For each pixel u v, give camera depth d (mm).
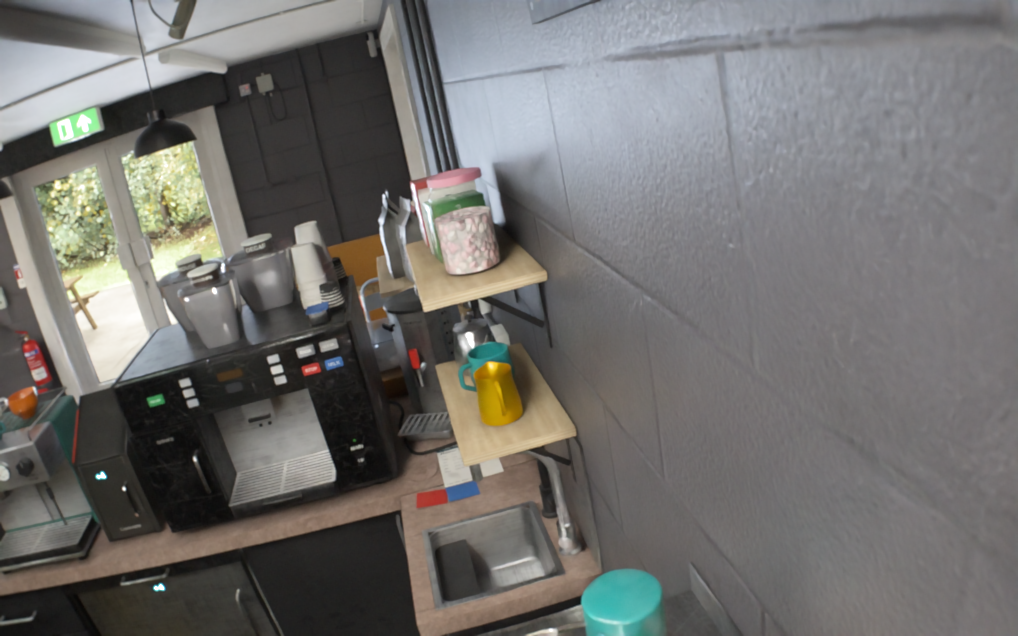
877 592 375
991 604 271
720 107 436
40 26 1581
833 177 337
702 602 722
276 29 3610
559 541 1349
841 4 286
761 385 484
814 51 320
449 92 1763
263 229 5340
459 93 1590
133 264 5213
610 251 767
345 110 5204
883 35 266
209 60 3930
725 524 616
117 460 1634
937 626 317
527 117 985
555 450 1501
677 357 643
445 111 1887
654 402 747
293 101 5100
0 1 1318
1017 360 237
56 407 1730
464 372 1509
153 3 2005
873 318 334
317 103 5143
